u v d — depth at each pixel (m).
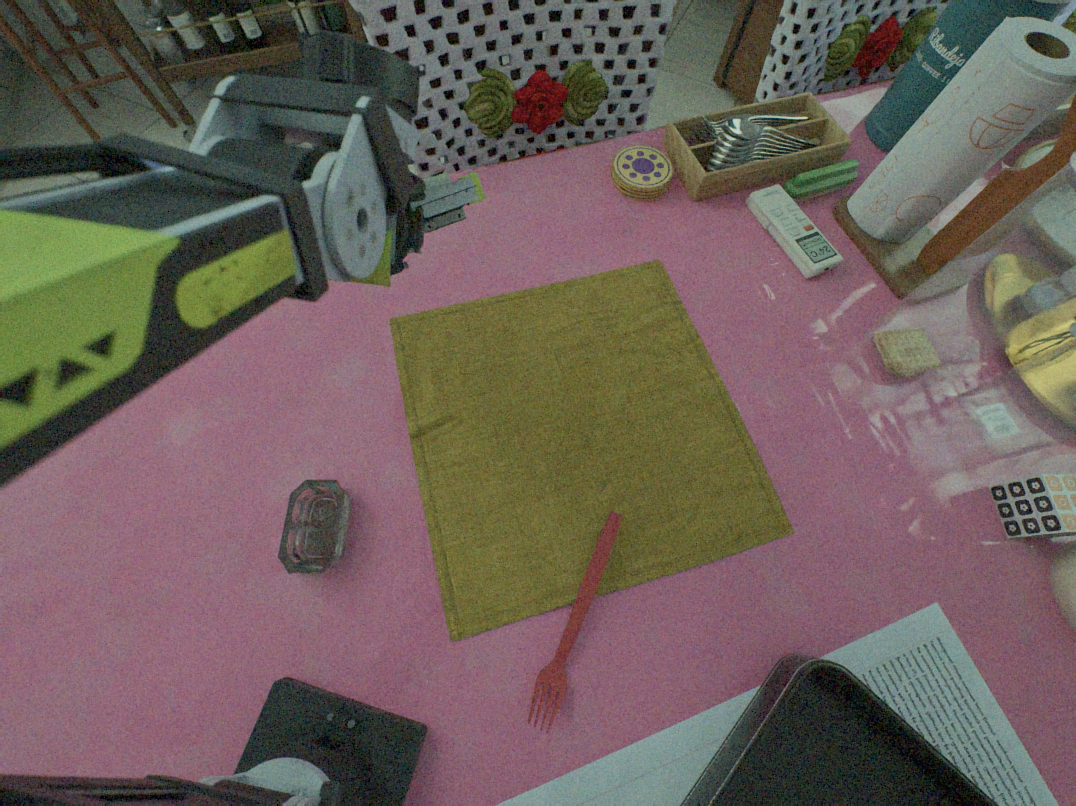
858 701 0.399
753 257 0.603
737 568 0.450
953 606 0.443
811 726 0.396
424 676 0.405
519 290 0.567
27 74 1.845
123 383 0.110
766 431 0.508
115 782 0.188
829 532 0.467
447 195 0.356
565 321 0.552
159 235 0.116
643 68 0.661
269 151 0.190
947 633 0.432
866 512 0.476
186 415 0.491
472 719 0.394
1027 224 0.615
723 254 0.603
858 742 0.393
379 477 0.473
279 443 0.483
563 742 0.390
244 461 0.474
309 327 0.539
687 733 0.394
